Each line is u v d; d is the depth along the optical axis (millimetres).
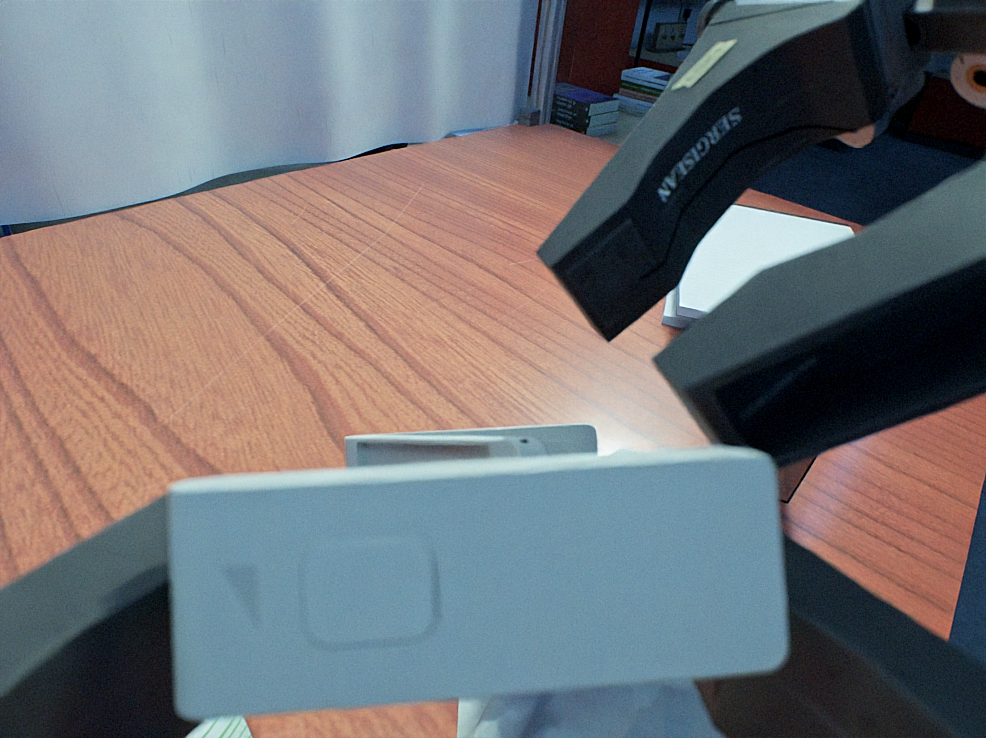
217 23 633
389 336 480
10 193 554
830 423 86
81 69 542
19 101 519
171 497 64
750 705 78
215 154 698
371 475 65
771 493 66
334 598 62
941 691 61
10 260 516
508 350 481
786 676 73
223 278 527
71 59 533
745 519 65
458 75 916
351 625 62
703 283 546
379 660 62
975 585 1263
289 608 62
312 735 244
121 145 597
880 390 84
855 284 70
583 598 64
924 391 80
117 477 340
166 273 524
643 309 129
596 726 245
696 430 425
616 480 65
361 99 797
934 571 344
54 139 551
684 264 129
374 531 63
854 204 3264
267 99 710
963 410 478
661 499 65
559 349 490
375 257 587
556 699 241
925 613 320
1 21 485
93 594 62
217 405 396
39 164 553
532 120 1027
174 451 360
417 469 69
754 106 124
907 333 84
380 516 63
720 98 122
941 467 419
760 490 66
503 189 774
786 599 73
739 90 121
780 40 117
